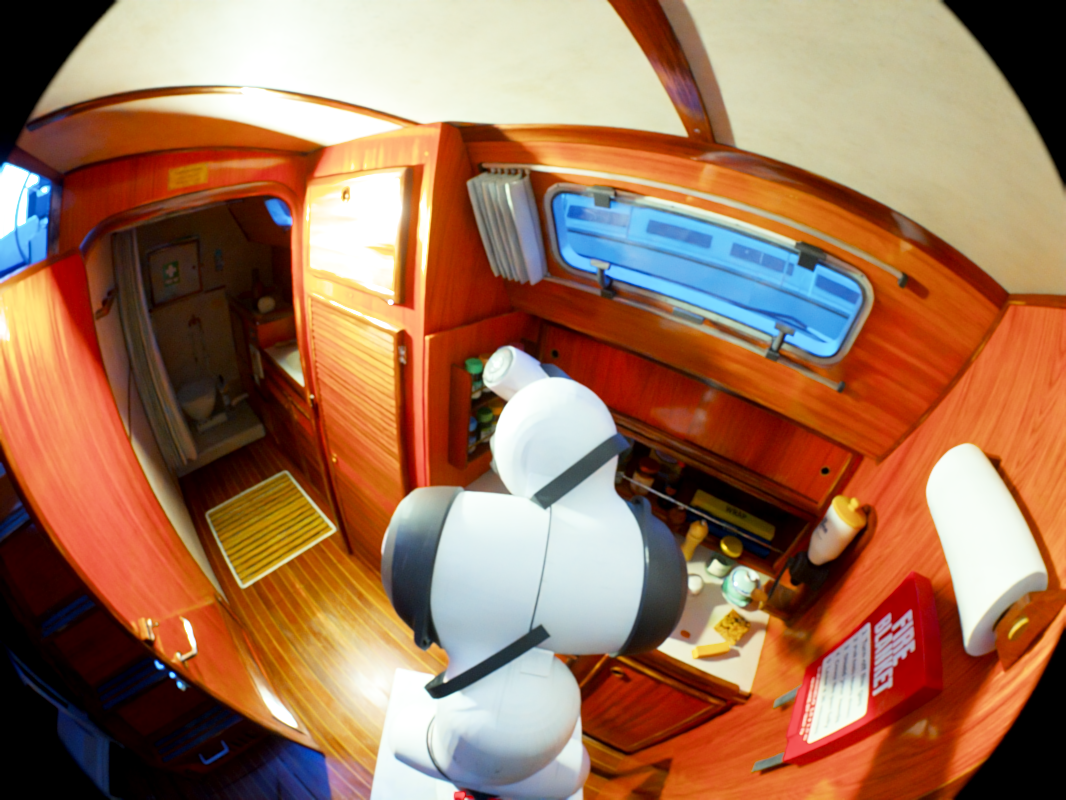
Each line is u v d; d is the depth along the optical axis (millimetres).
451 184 663
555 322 1046
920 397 411
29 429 137
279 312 1865
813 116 206
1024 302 122
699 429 949
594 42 230
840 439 626
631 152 483
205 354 2155
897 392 449
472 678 183
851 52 90
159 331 1747
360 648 1339
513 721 165
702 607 831
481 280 873
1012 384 162
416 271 734
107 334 667
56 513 170
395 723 315
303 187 900
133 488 569
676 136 414
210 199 655
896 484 460
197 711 598
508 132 560
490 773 173
